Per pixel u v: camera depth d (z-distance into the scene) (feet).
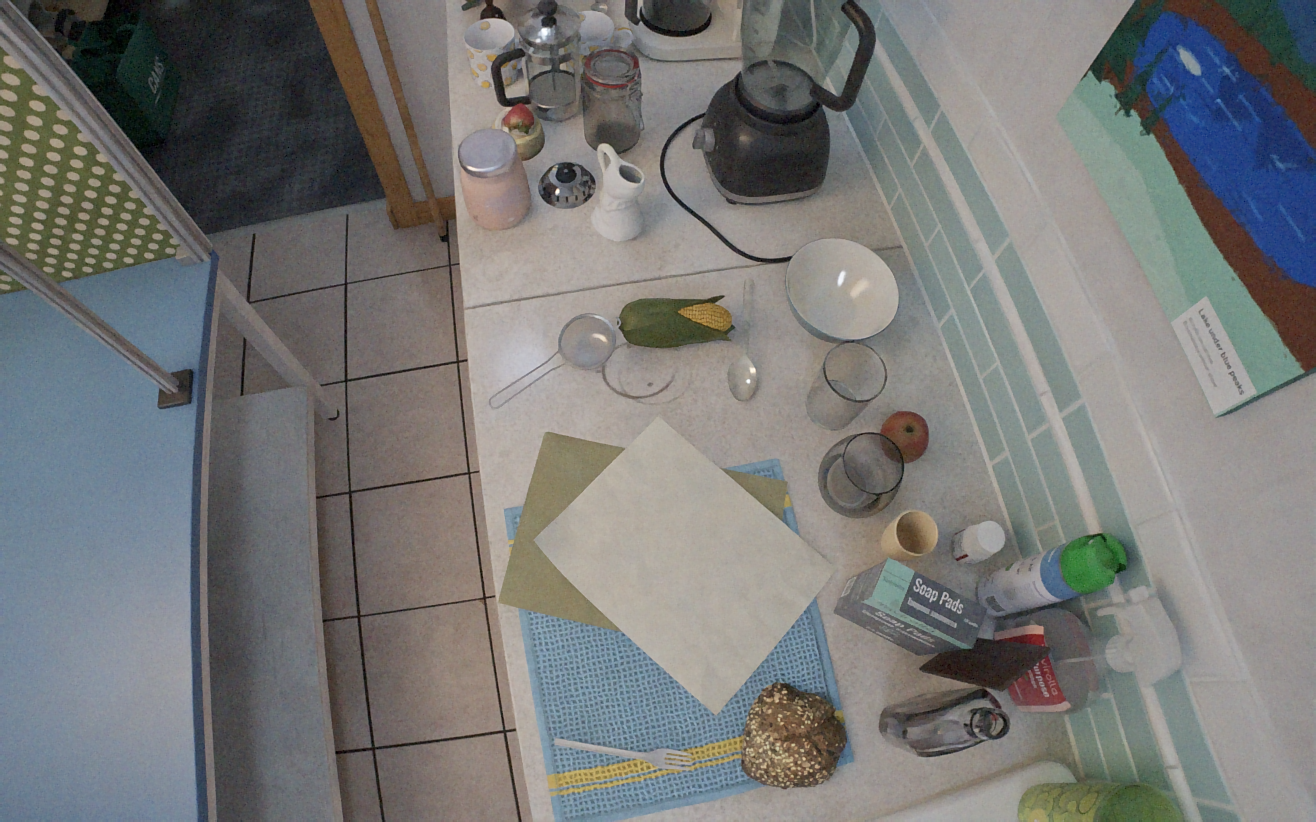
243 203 6.785
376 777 4.728
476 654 5.156
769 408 2.838
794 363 2.925
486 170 2.776
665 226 3.178
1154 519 1.855
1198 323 1.568
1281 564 1.461
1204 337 1.555
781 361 2.926
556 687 2.364
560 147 3.350
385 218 6.744
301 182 6.911
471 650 5.166
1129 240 1.765
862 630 2.492
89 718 2.689
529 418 2.776
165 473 3.190
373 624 5.197
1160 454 1.834
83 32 6.516
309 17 8.050
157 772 2.624
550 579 2.517
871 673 2.428
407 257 6.564
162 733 2.693
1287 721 1.484
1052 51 1.975
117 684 2.760
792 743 2.186
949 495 2.717
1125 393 1.926
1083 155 1.878
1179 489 1.777
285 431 5.013
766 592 2.528
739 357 2.866
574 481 2.675
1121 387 1.938
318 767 4.077
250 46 7.818
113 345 2.842
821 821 2.208
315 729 4.177
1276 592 1.481
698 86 3.567
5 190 2.928
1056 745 2.318
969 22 2.362
